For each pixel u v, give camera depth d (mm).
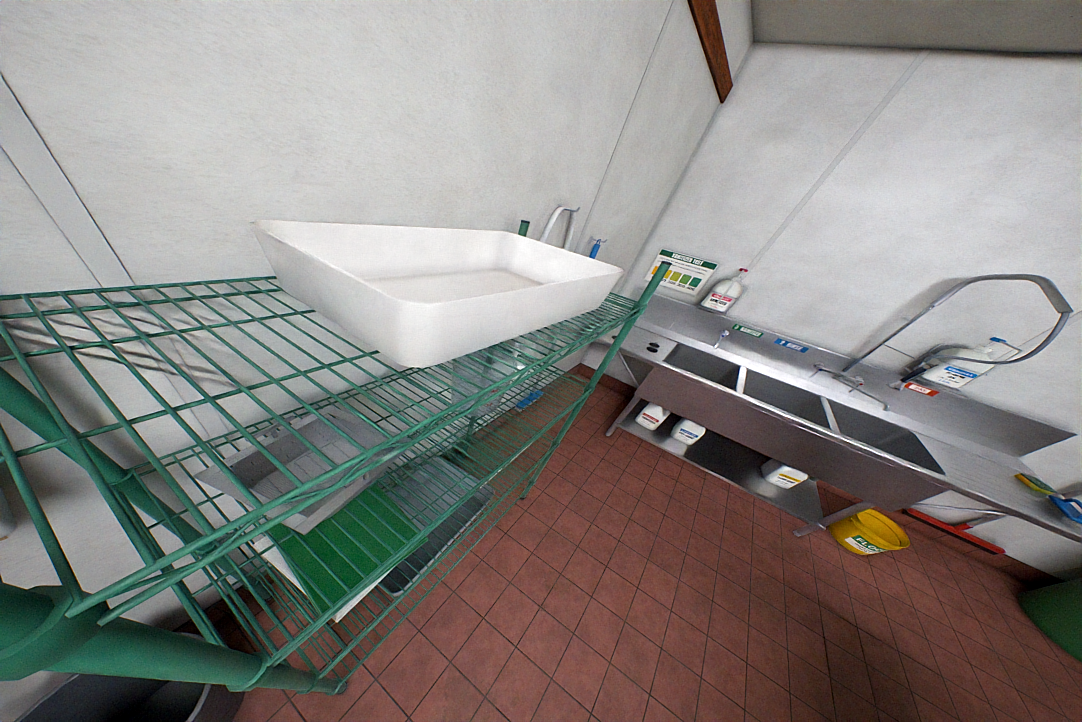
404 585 1002
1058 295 1106
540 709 962
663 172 1545
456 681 977
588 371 2753
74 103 302
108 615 156
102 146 328
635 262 2128
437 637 1058
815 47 1333
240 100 380
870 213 1467
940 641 1401
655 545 1519
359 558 721
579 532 1496
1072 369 1367
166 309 445
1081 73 1069
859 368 1716
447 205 700
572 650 1103
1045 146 1164
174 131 357
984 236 1328
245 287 502
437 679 972
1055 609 1537
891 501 1376
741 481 1813
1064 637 1487
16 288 341
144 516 606
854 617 1415
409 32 463
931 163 1314
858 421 1686
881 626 1405
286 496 203
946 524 1838
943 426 1643
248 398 620
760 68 1441
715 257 1872
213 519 737
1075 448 1468
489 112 639
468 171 687
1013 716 1207
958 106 1220
